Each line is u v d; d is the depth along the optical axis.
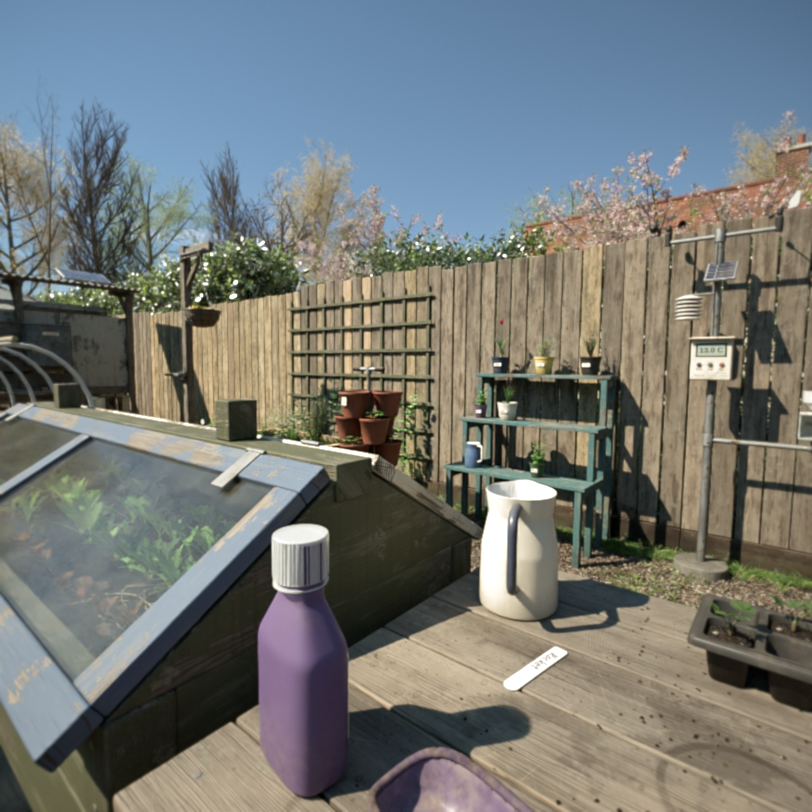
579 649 0.542
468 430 3.247
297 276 7.121
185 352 4.363
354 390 3.289
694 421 2.739
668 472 2.840
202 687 0.462
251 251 6.769
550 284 3.224
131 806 0.345
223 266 6.863
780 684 0.452
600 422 2.857
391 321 4.123
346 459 0.610
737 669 0.473
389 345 4.153
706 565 2.538
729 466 2.645
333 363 4.616
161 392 6.956
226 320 5.757
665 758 0.394
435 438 3.901
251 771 0.375
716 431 2.674
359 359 4.368
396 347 4.105
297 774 0.349
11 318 5.424
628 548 2.857
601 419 2.852
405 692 0.468
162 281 8.049
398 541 0.685
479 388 3.365
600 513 2.888
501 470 2.991
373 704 0.451
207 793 0.356
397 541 0.684
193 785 0.362
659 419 2.852
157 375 7.008
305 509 0.554
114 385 6.289
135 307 8.709
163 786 0.361
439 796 0.338
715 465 2.686
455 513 0.801
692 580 2.469
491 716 0.437
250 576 0.497
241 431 0.754
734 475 2.633
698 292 2.690
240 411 0.750
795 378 2.445
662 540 2.879
